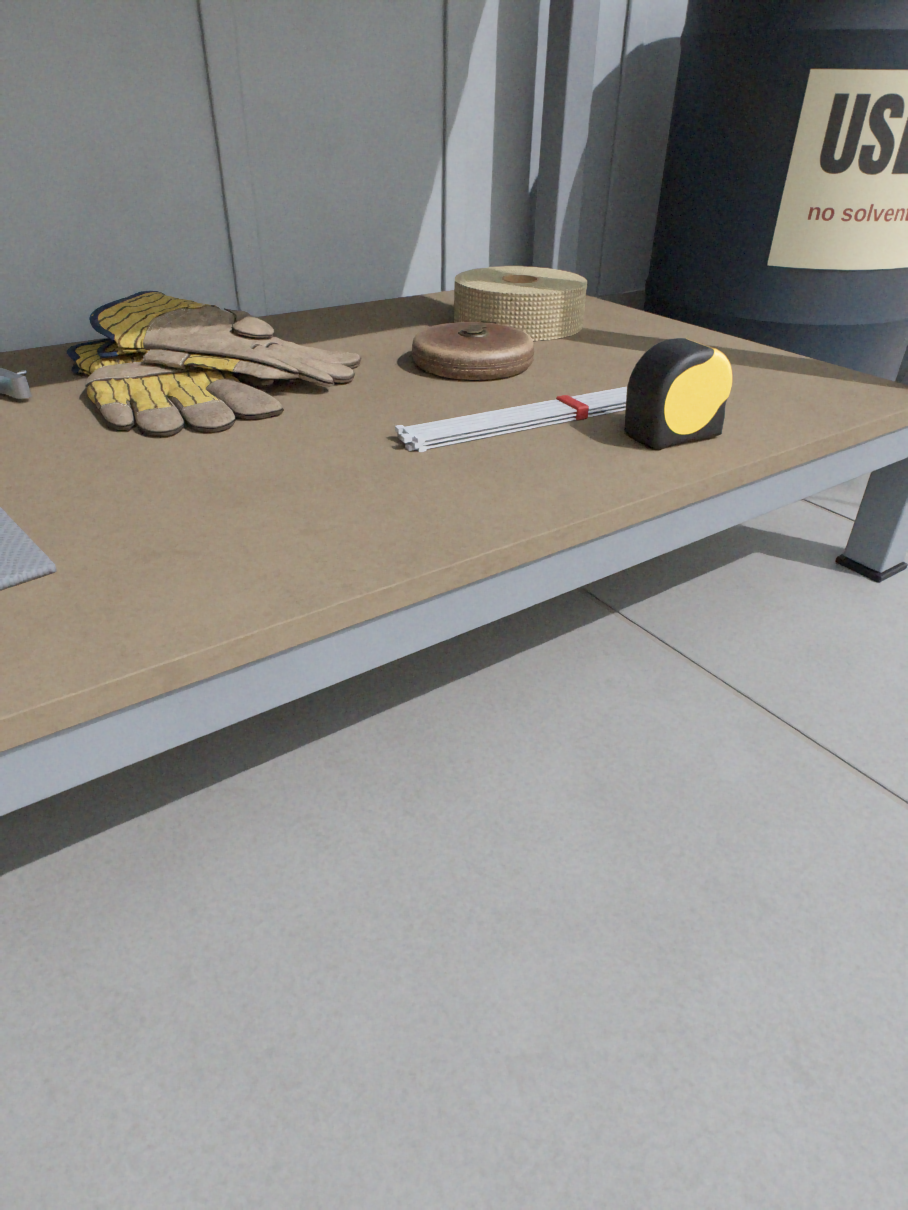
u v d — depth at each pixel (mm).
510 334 761
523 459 580
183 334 706
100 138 791
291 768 589
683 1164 375
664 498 539
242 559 453
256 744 610
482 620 498
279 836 536
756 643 729
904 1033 429
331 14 857
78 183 798
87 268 837
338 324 898
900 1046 423
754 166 926
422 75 943
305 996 442
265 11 820
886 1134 387
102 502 512
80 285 841
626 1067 412
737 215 961
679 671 693
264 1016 432
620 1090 403
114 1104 394
